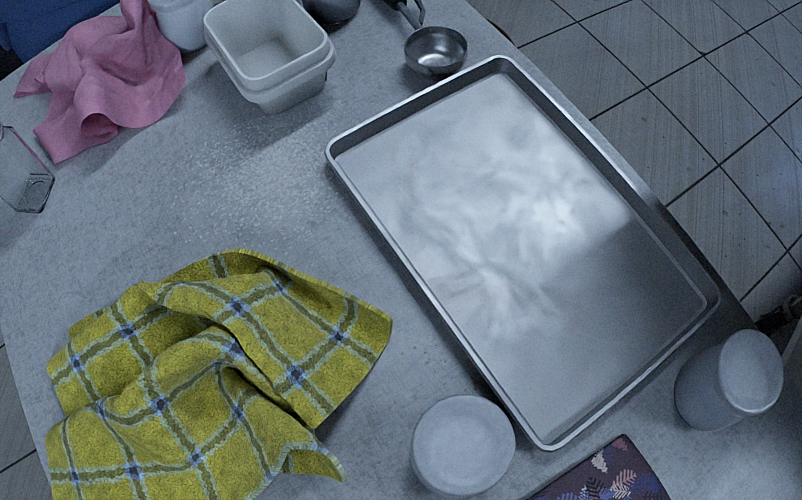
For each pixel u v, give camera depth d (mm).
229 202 453
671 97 1406
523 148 464
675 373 384
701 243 1222
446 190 449
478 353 394
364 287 420
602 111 1385
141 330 382
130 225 448
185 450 352
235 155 473
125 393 317
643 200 422
